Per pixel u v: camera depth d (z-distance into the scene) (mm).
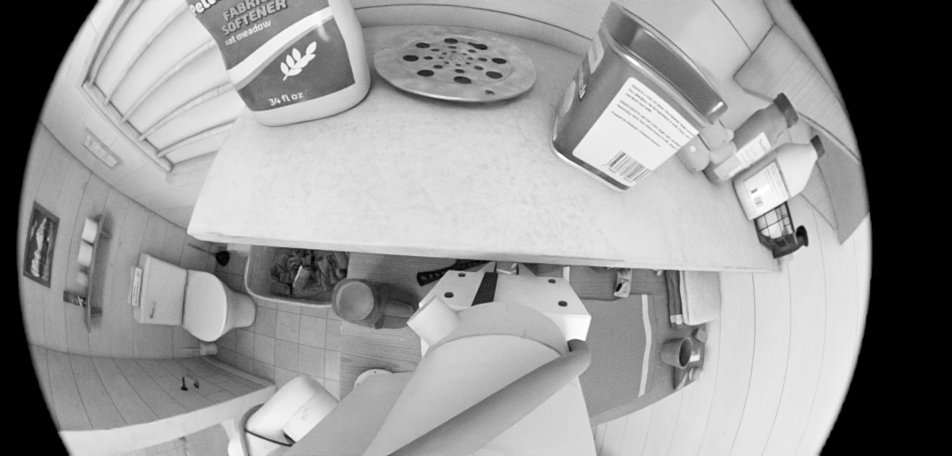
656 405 738
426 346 143
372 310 301
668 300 604
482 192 142
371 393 82
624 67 71
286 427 202
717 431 286
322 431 58
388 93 164
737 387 292
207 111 262
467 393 54
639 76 69
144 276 566
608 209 147
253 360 1229
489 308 103
